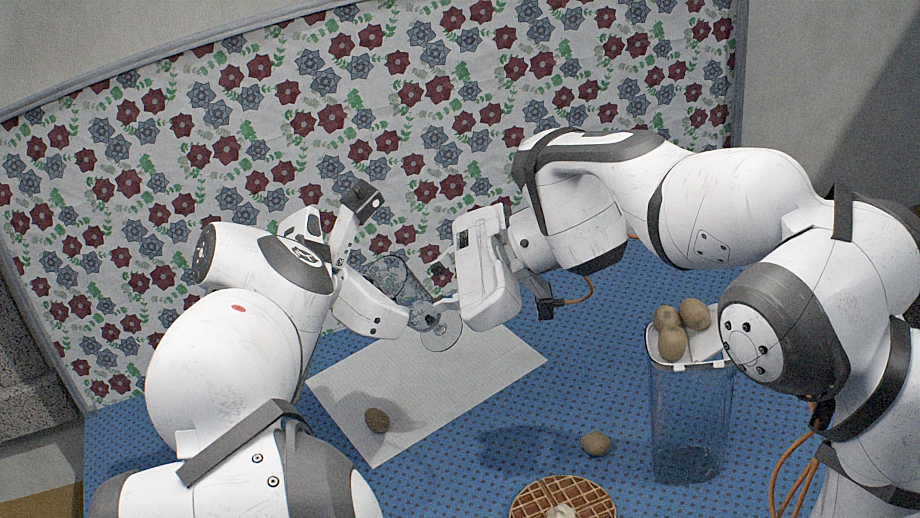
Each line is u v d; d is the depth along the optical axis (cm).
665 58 163.0
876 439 57.4
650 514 117.2
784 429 132.8
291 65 120.2
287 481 37.2
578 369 145.5
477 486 120.7
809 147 217.3
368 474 120.9
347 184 137.8
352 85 128.8
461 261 102.0
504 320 97.2
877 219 62.1
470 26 135.9
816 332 54.3
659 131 172.3
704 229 65.0
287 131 125.7
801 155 217.3
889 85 222.0
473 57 139.4
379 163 139.5
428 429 130.8
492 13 136.9
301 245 76.6
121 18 107.0
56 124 96.9
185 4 113.7
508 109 149.2
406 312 90.5
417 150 142.8
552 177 86.5
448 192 151.2
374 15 124.5
